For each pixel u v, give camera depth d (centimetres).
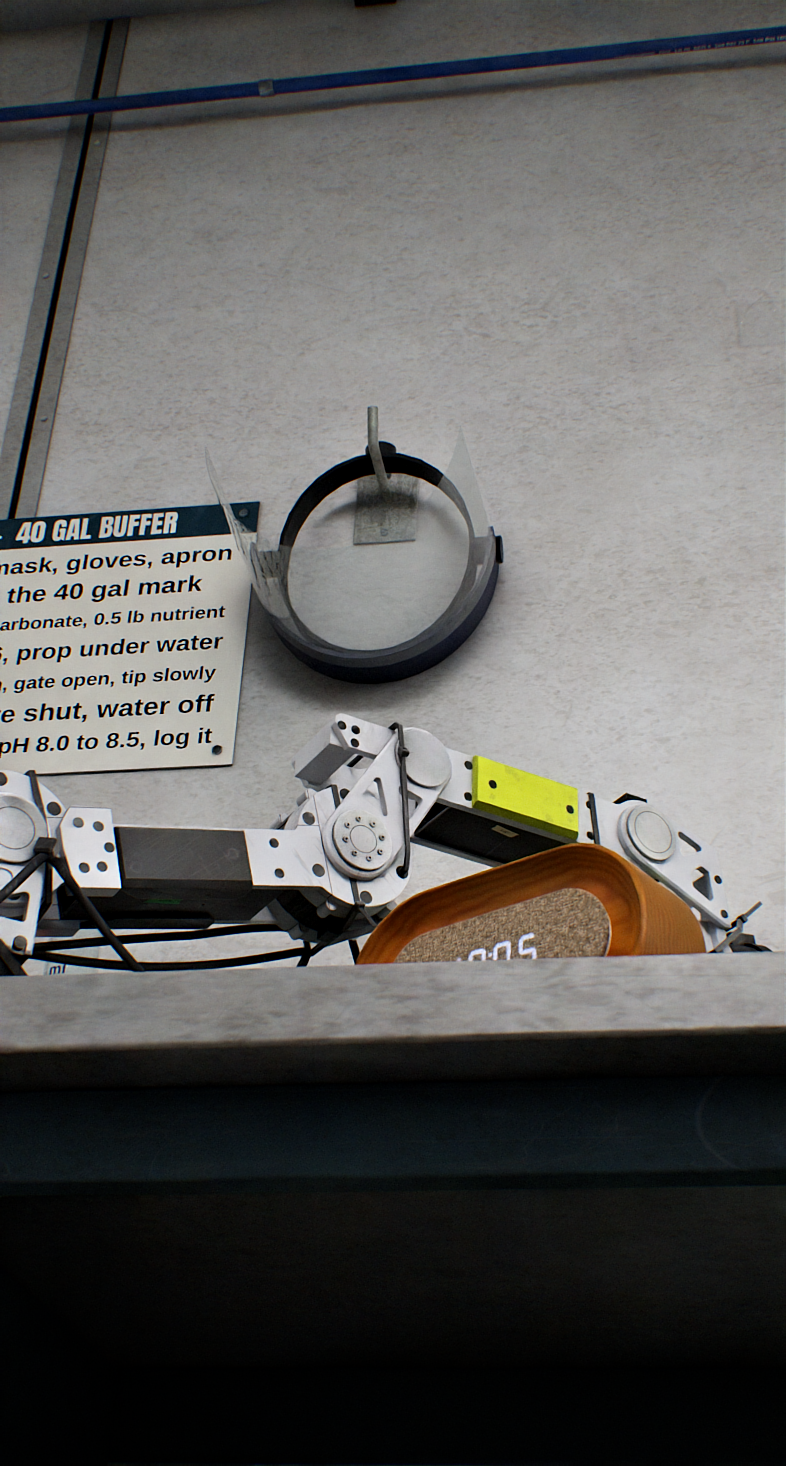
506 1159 82.2
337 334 193.7
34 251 208.0
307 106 214.2
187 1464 134.6
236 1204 100.7
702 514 173.8
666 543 172.6
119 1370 131.8
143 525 183.2
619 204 197.7
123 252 205.7
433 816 129.1
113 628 176.8
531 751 162.7
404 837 118.7
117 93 220.9
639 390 183.2
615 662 166.3
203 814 164.4
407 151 207.4
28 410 194.3
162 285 201.8
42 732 171.5
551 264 194.4
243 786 165.3
